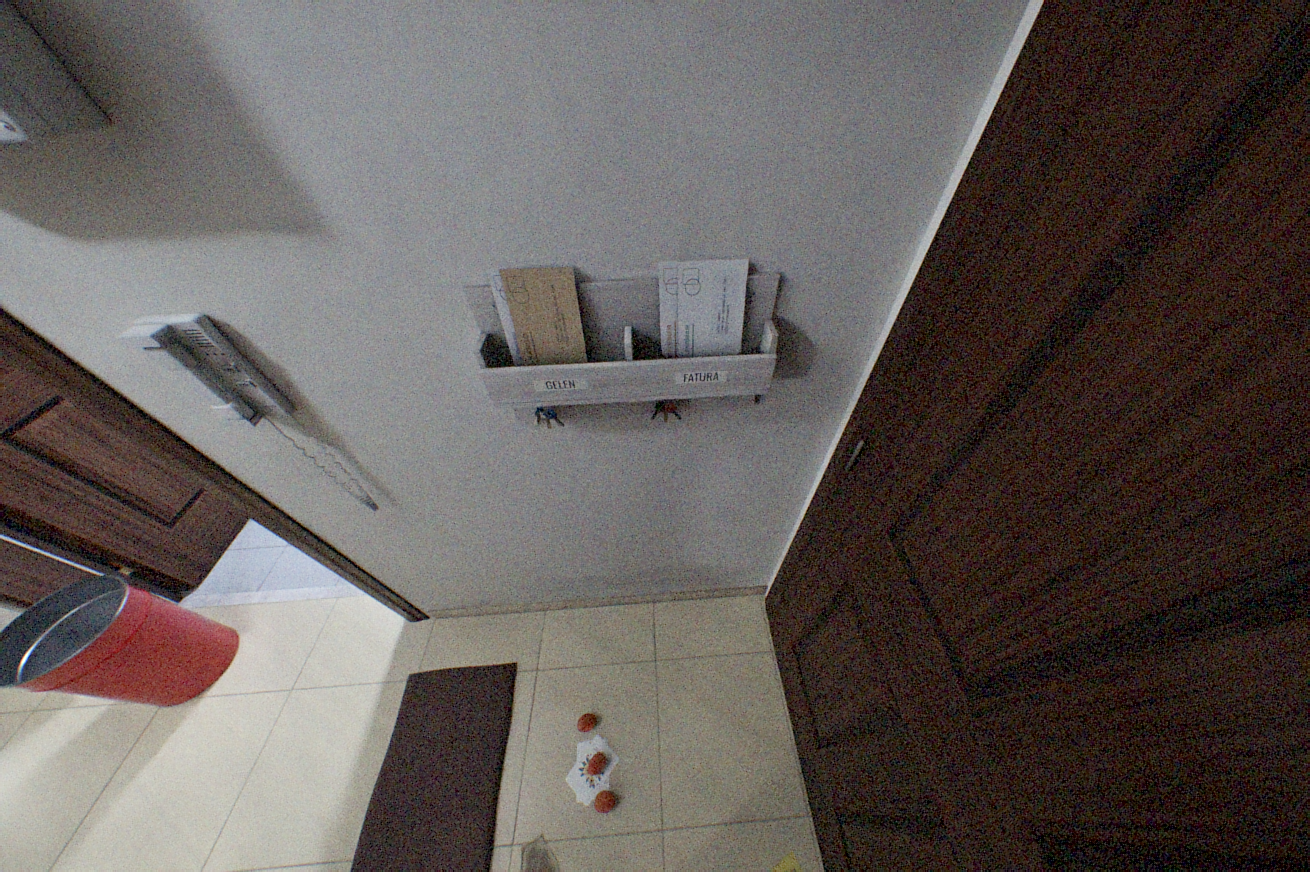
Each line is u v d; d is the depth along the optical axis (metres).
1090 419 0.376
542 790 1.261
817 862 1.148
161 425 0.775
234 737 1.363
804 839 1.180
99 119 0.434
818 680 1.094
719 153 0.509
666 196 0.541
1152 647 0.341
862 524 0.807
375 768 1.302
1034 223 0.418
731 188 0.540
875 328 0.726
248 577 1.752
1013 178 0.438
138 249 0.545
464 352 0.703
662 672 1.482
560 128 0.479
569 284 0.606
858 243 0.608
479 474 0.960
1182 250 0.305
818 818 1.151
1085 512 0.385
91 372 0.680
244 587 1.721
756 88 0.464
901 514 0.684
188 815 1.231
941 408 0.568
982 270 0.486
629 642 1.553
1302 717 0.260
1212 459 0.295
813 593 1.091
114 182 0.488
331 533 1.108
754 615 1.617
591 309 0.645
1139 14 0.322
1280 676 0.268
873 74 0.462
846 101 0.479
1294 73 0.255
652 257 0.602
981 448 0.510
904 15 0.428
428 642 1.563
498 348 0.687
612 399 0.708
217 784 1.280
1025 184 0.425
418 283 0.606
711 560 1.411
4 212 0.503
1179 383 0.311
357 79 0.435
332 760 1.317
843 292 0.667
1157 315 0.322
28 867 1.159
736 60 0.445
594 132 0.484
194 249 0.549
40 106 0.391
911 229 0.597
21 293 0.577
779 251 0.608
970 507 0.527
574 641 1.558
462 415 0.814
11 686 1.070
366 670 1.498
